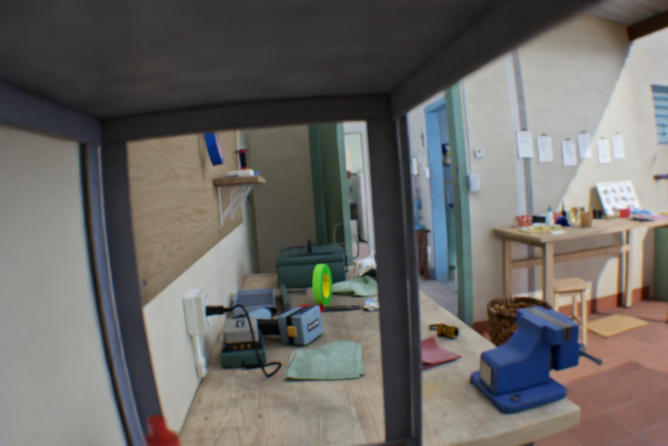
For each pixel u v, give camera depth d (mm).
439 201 5695
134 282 478
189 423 714
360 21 254
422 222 6224
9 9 154
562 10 167
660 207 3696
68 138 376
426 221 6038
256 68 342
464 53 280
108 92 346
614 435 1755
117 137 460
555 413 635
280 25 250
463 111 3411
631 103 3602
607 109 3569
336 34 276
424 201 6057
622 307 3630
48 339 326
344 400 794
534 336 725
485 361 752
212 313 891
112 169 469
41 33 192
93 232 438
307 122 483
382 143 501
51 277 349
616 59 3564
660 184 3684
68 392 343
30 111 295
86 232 440
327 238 3204
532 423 622
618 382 2282
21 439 247
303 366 927
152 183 665
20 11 160
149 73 313
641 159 3640
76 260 408
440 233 5717
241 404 793
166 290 749
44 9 166
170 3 196
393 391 518
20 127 285
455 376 848
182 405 737
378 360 979
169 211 761
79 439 341
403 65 367
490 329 2675
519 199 3500
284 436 671
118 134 460
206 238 1114
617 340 2917
